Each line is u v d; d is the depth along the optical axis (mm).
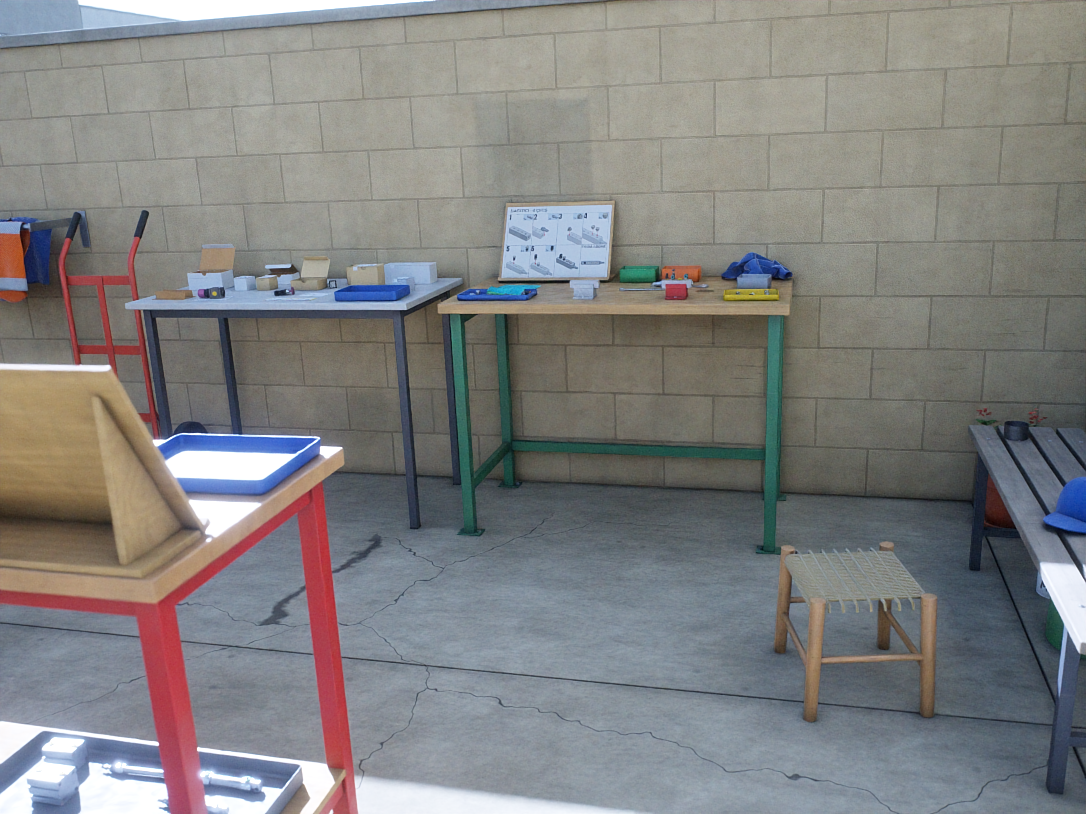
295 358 4433
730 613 3071
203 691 2756
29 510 1561
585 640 2946
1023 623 2937
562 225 3912
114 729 2591
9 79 4405
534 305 3413
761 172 3730
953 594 3129
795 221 3748
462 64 3895
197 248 4403
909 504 3871
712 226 3829
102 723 2621
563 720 2550
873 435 3895
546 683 2725
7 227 4210
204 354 4543
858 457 3933
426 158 4034
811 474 3999
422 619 3117
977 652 2785
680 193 3824
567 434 4211
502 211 4017
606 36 3733
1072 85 3400
